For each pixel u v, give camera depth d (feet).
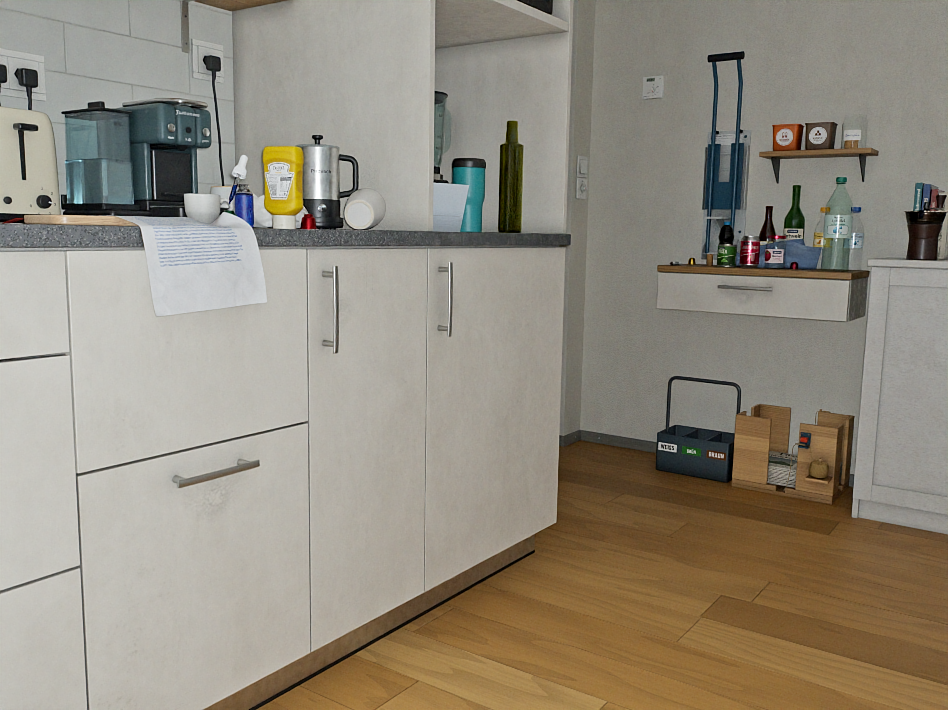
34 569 3.881
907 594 7.327
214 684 4.802
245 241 4.589
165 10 6.382
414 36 5.870
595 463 11.326
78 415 3.984
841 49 10.058
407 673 5.865
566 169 7.479
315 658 5.797
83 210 5.523
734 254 10.301
